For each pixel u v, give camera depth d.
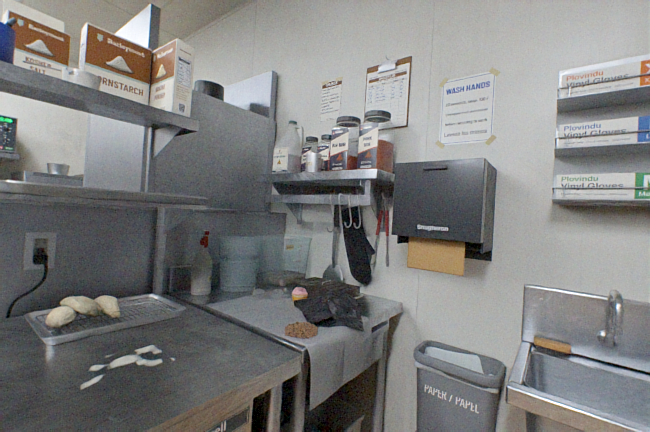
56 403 0.515
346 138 1.310
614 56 0.924
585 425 0.630
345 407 1.305
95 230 1.028
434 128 1.248
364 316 1.062
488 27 1.142
